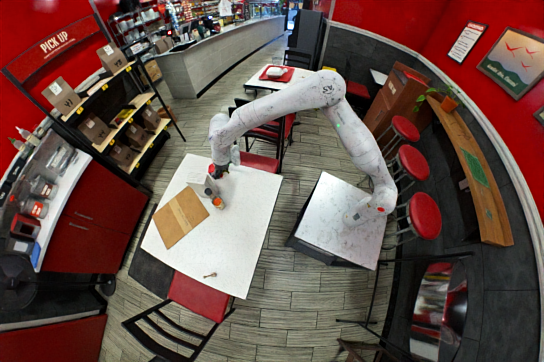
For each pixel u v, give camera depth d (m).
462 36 0.458
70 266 0.502
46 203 0.418
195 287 0.729
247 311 1.049
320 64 1.896
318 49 1.943
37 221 0.348
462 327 0.310
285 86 1.150
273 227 1.386
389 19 0.960
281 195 1.526
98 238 0.780
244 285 0.537
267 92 2.342
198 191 0.623
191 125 1.958
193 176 0.555
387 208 0.428
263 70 1.305
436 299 0.332
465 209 0.625
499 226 0.338
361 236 0.688
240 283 0.540
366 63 1.619
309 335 0.959
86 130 0.652
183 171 0.753
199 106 2.169
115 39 1.312
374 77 1.479
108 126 0.871
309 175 1.636
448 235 0.724
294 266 1.239
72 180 0.537
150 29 1.694
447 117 0.724
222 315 0.673
